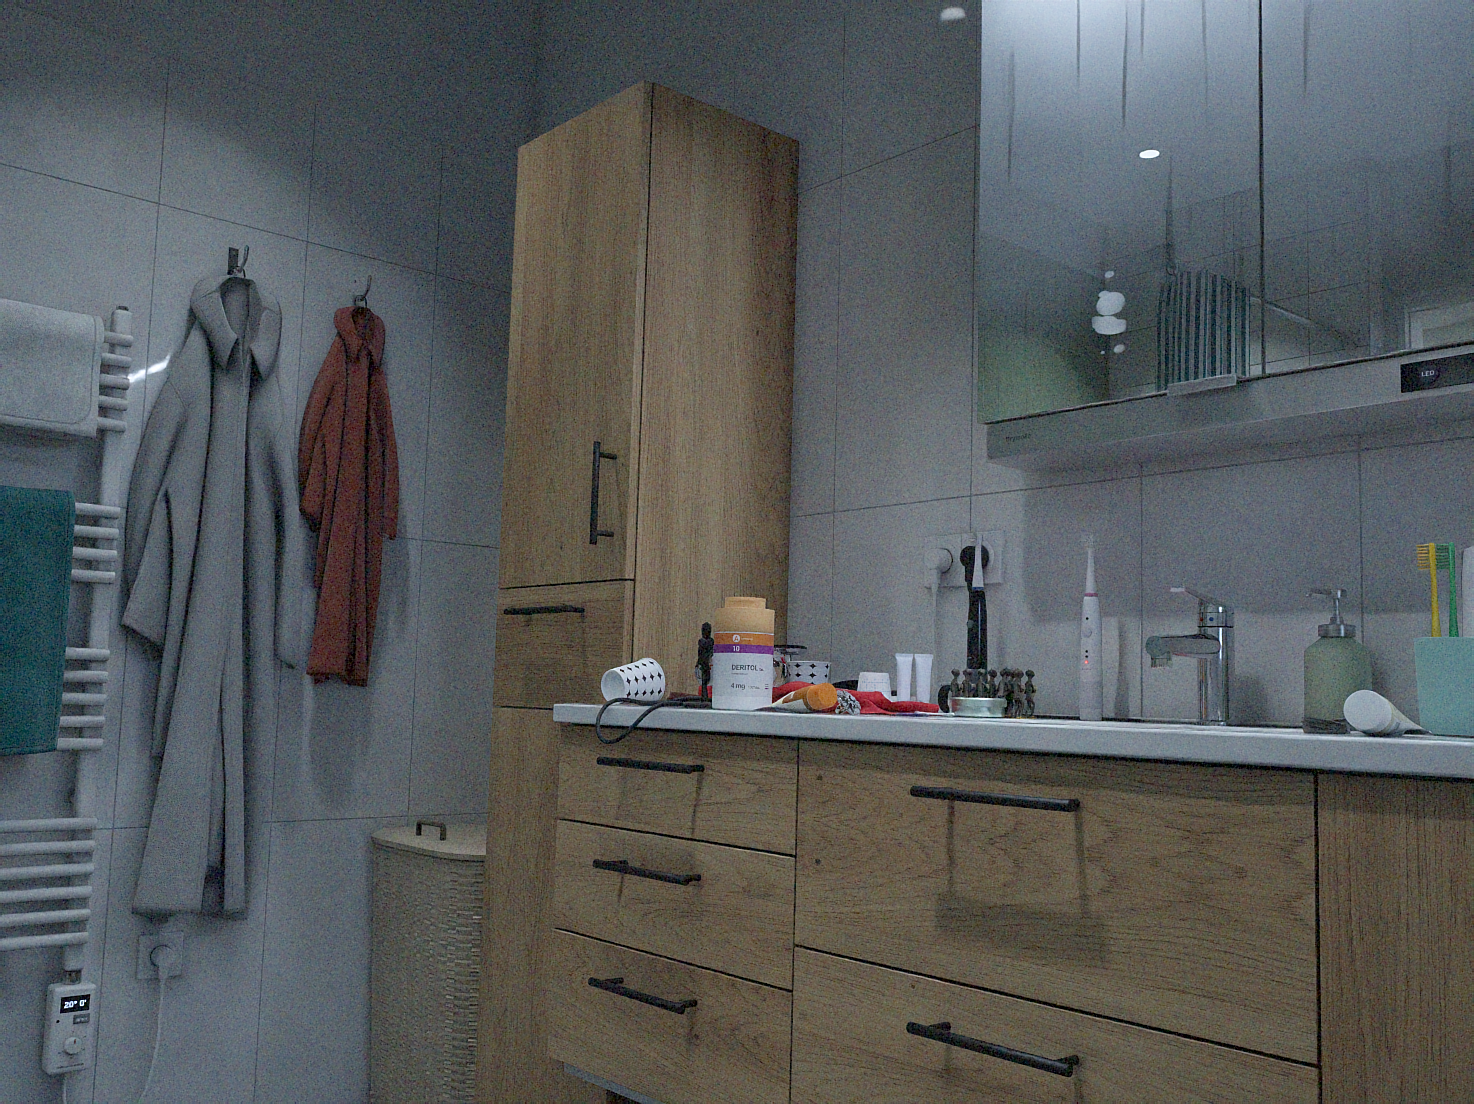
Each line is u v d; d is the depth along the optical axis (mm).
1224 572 1738
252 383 2622
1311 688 1536
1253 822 1175
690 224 2259
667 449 2199
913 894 1460
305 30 2805
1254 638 1699
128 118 2553
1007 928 1362
